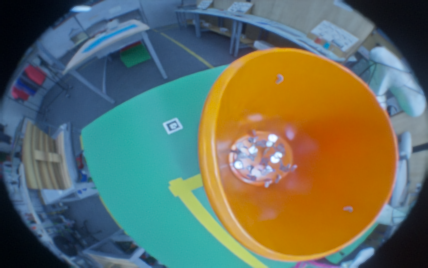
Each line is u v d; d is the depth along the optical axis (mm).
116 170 315
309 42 617
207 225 270
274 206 157
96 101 1365
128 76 1479
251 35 1398
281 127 294
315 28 496
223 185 56
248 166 310
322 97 152
